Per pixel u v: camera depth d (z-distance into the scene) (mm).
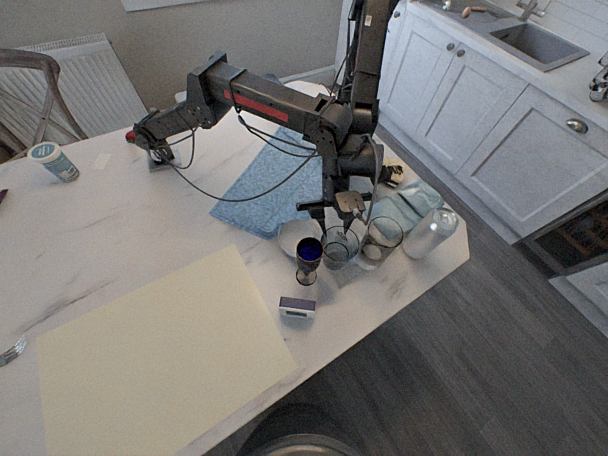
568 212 1346
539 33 1510
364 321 552
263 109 430
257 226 650
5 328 490
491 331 1443
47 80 1058
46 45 1313
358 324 548
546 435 1203
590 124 1126
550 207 1405
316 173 755
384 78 2020
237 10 1703
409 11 1613
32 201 641
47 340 485
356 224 680
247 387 473
